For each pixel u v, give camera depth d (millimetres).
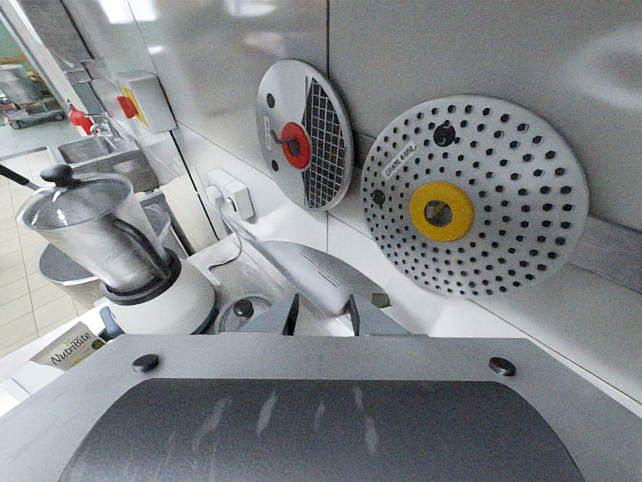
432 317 351
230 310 558
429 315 353
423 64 200
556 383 63
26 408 55
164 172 1234
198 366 68
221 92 448
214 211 923
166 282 509
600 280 190
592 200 170
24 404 56
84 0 740
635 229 159
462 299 296
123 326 519
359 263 413
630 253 164
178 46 475
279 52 302
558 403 57
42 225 368
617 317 194
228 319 568
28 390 532
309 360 71
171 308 528
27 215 350
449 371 67
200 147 675
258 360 71
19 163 3063
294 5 255
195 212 1192
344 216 376
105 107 1520
